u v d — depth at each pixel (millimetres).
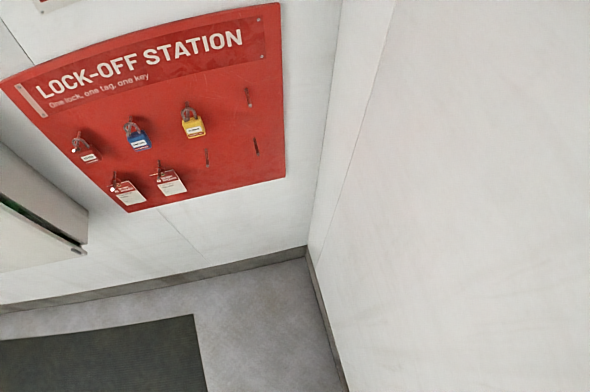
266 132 698
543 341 198
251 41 469
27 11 306
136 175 707
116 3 354
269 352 1606
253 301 1741
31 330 1591
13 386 1399
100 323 1650
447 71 265
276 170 860
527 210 206
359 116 523
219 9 415
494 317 264
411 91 340
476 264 286
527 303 216
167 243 1170
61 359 1520
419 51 300
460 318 329
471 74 234
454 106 270
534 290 207
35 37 345
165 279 1617
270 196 1027
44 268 1096
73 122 500
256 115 637
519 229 218
